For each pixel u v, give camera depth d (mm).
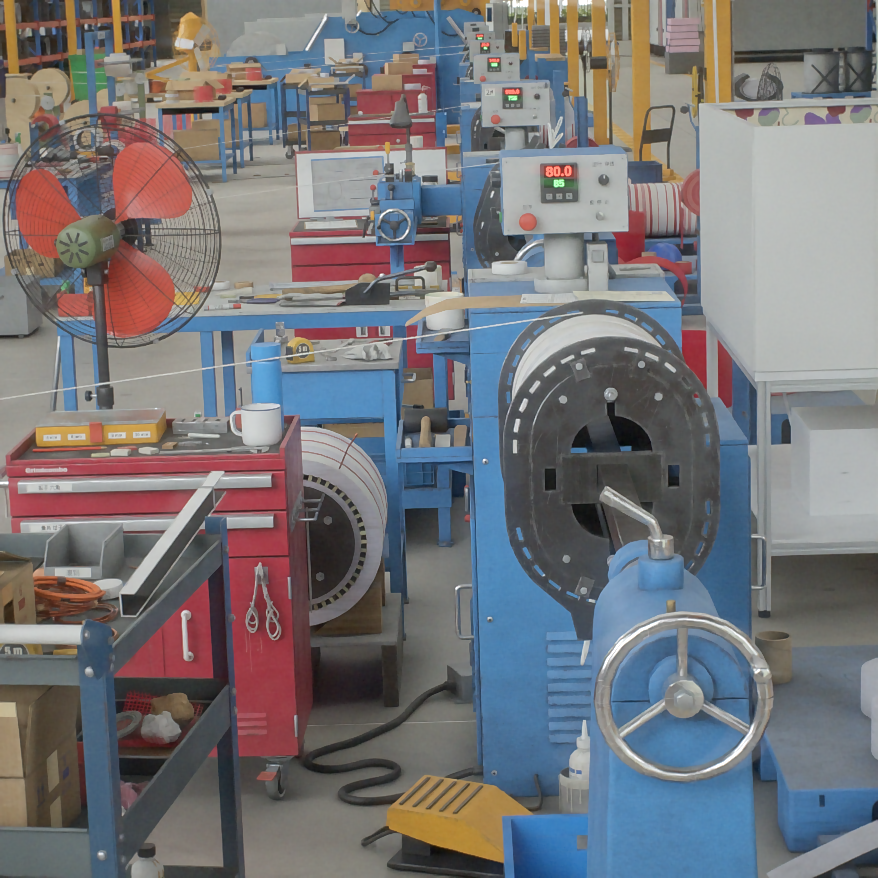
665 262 12242
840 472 6689
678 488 3948
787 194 6231
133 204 6161
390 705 5779
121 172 6168
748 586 5061
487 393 4917
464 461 5235
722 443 4997
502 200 4991
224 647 4011
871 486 6696
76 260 6004
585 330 4209
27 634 3146
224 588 3950
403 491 6708
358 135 18083
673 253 13385
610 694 2697
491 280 5321
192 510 3969
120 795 3323
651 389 3914
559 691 5041
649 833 2785
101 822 3296
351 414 6257
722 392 8937
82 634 3134
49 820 3432
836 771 4792
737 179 6562
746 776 2772
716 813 2780
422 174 9629
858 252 6261
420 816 4652
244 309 7381
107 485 4945
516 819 4080
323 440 5949
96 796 3289
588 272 5066
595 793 3017
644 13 19818
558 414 3924
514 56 13567
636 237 13589
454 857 4708
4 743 3314
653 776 2713
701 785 2774
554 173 4960
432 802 4694
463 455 5185
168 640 5042
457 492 8177
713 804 2778
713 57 13978
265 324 7338
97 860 3309
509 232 4998
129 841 3379
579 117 16561
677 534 3964
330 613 5763
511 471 3948
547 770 5085
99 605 3654
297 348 6231
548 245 5089
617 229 4995
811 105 7544
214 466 4961
